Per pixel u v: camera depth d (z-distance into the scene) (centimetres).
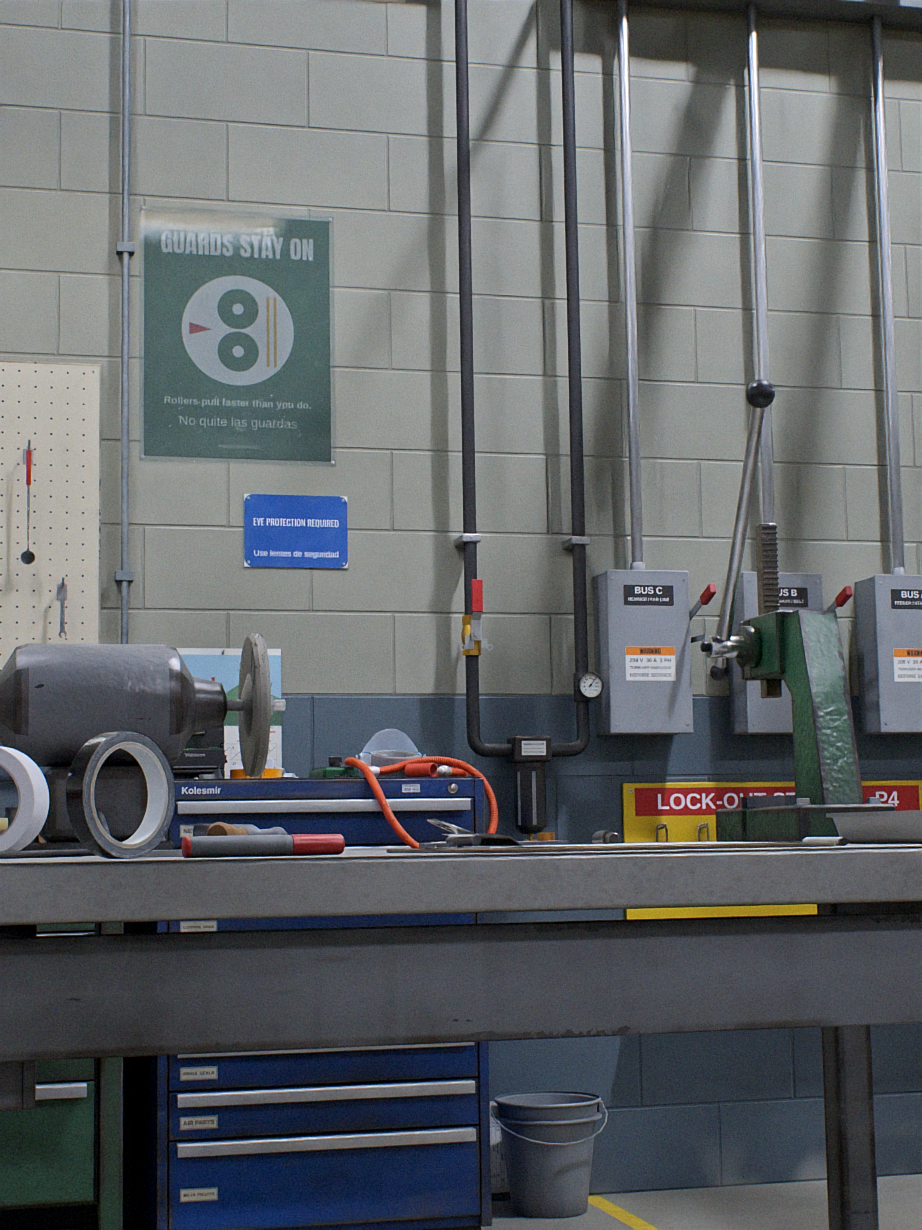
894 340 514.5
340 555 477.0
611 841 205.7
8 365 460.3
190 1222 388.8
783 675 213.7
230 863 144.5
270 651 469.8
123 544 461.8
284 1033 147.2
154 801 157.0
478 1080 407.1
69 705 195.6
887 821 180.4
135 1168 436.4
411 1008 149.7
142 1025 144.7
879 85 521.6
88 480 461.8
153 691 197.9
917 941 160.6
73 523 459.8
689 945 155.8
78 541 459.6
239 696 211.8
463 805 409.1
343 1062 399.8
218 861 144.4
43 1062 377.4
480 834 159.2
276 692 469.0
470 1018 150.8
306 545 475.2
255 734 200.1
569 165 494.7
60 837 195.4
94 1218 438.6
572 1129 447.3
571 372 489.0
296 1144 392.7
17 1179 373.7
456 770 418.0
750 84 512.9
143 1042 144.6
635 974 154.4
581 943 153.6
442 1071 404.6
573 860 150.9
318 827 404.1
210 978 146.3
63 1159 376.2
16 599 454.6
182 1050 145.2
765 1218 442.5
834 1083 220.7
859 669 506.4
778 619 213.8
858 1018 158.6
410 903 147.4
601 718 483.9
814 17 524.7
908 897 157.4
